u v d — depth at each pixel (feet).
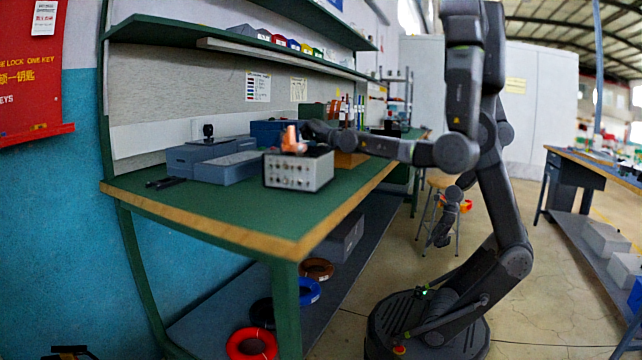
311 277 4.469
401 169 5.761
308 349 3.111
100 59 1.980
